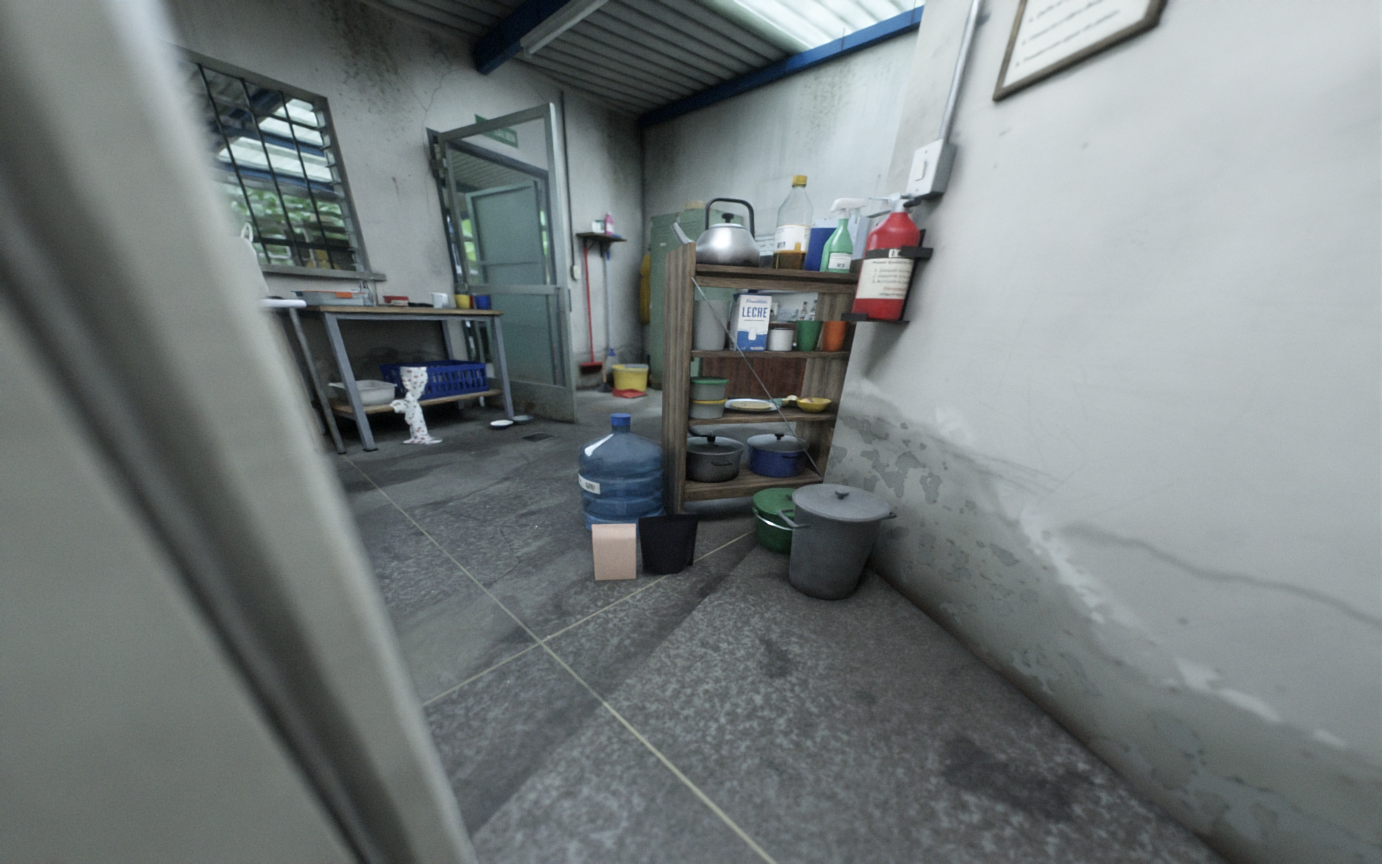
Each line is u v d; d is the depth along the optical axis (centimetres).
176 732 18.2
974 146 85.6
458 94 254.9
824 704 82.0
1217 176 55.1
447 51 244.5
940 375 97.8
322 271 221.5
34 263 13.2
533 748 72.2
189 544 17.8
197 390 16.1
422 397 239.4
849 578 109.0
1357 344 46.5
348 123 217.9
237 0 178.7
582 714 78.5
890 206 107.7
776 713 79.9
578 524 148.3
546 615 103.7
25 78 11.9
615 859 57.9
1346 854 50.0
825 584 109.6
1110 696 71.3
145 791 17.9
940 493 100.6
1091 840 61.6
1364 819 48.6
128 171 13.6
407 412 227.7
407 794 29.6
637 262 422.4
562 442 239.9
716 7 228.1
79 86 12.5
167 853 19.1
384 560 124.0
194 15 171.0
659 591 113.9
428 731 74.5
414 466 197.2
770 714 79.6
